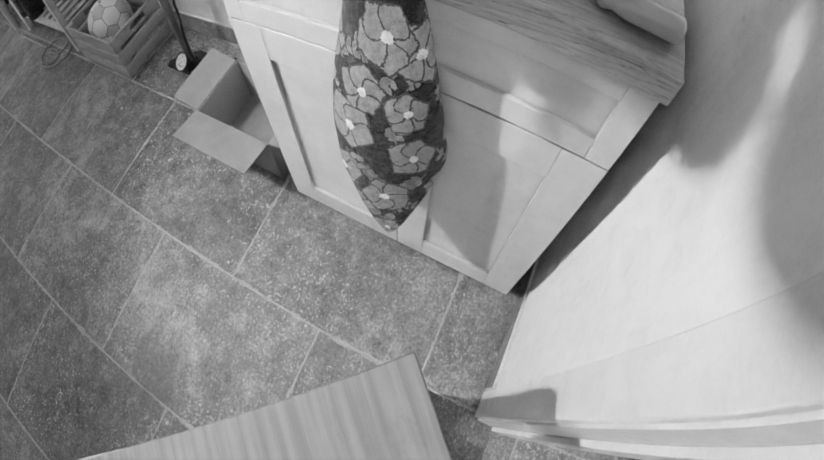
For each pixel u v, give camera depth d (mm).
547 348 672
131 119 1324
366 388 358
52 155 1263
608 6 337
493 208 728
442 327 1090
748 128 276
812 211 177
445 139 580
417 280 1136
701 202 330
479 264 964
